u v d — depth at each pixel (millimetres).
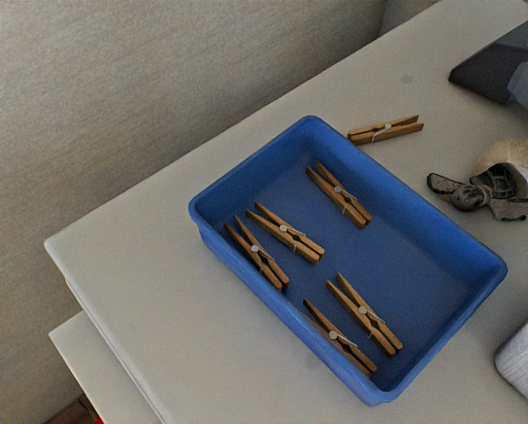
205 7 637
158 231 463
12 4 484
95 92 614
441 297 432
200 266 446
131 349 409
